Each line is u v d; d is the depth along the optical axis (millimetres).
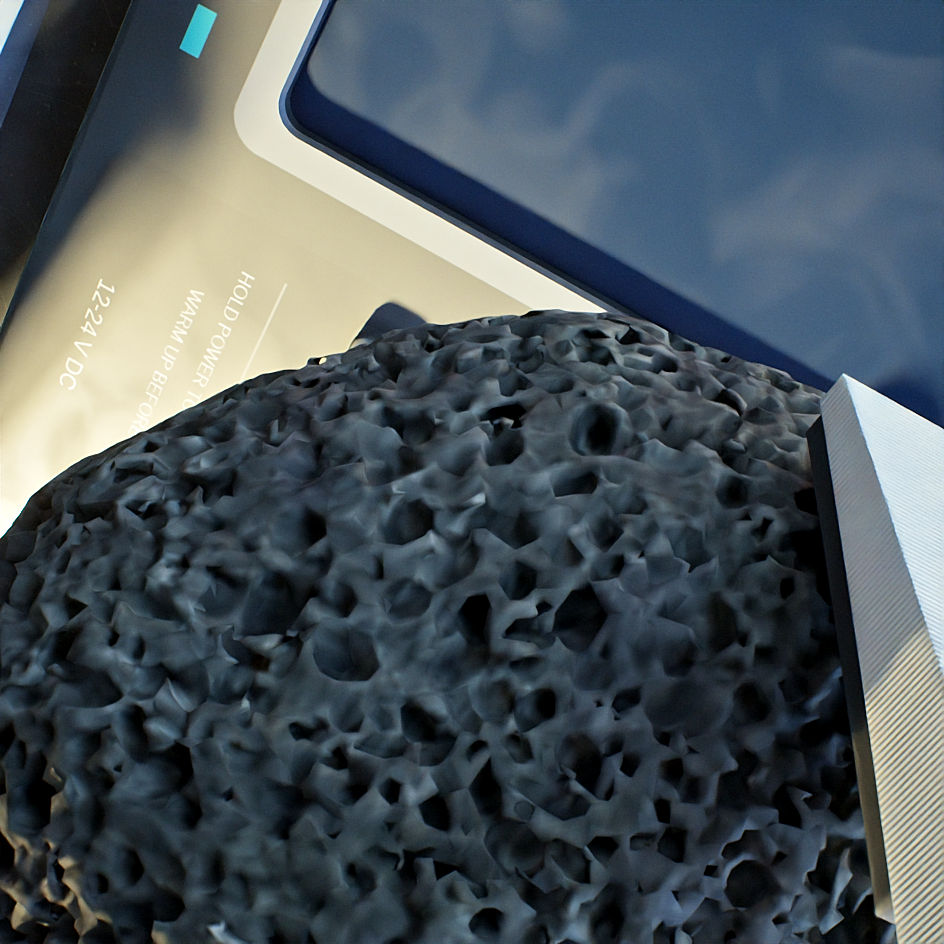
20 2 460
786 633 105
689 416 115
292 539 109
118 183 456
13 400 485
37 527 118
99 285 467
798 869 102
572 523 108
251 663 106
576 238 437
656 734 103
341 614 106
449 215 440
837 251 424
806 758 104
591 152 429
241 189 449
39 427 486
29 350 479
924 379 430
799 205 422
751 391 119
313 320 457
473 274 443
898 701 92
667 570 106
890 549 98
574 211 435
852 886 105
